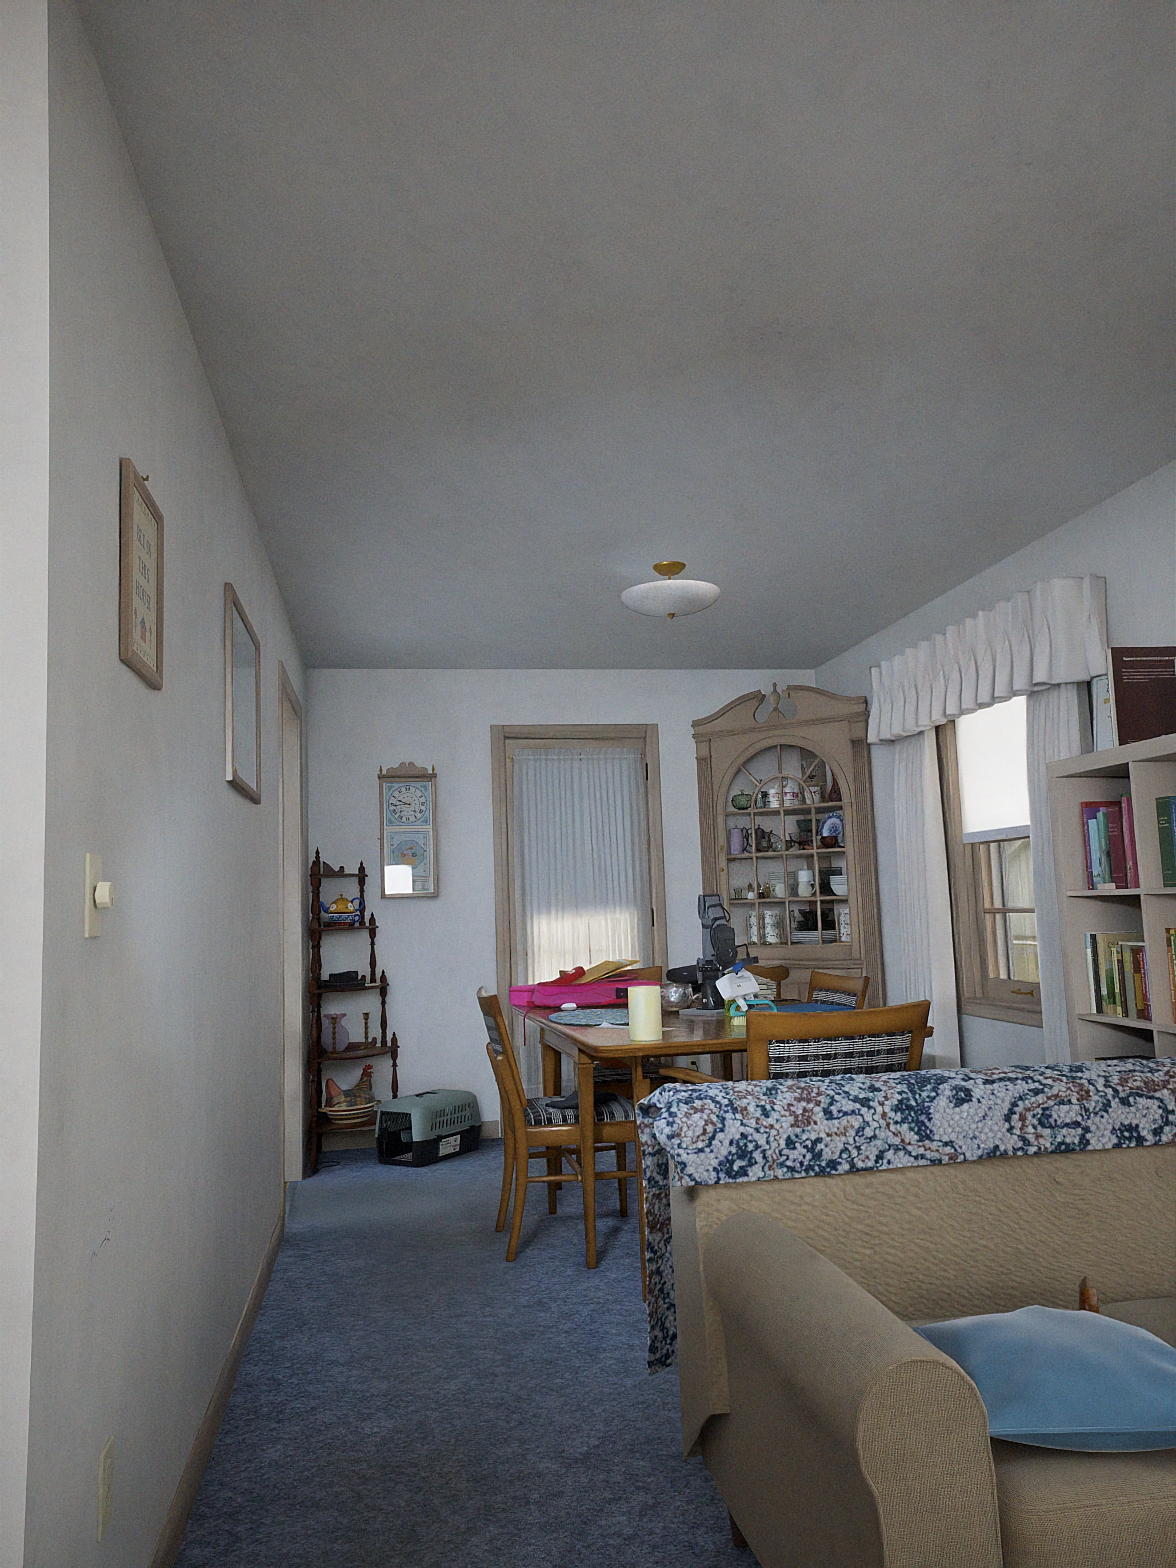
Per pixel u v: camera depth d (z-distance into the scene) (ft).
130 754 6.075
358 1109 17.728
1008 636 13.317
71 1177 4.884
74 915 4.963
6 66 4.869
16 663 4.609
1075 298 8.307
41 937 4.511
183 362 7.975
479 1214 14.344
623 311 8.214
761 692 19.756
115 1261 5.641
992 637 13.745
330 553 13.388
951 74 6.028
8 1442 4.305
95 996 5.295
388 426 9.987
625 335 8.555
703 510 12.372
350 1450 8.203
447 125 6.251
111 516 5.766
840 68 5.947
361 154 6.462
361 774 19.440
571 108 6.154
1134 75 6.109
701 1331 6.550
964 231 7.417
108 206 5.896
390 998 19.112
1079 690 12.598
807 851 19.087
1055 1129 7.049
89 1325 5.165
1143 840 10.371
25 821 4.548
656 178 6.754
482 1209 14.578
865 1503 4.514
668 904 20.106
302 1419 8.736
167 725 7.102
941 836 15.941
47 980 4.568
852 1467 4.549
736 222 7.212
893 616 17.331
